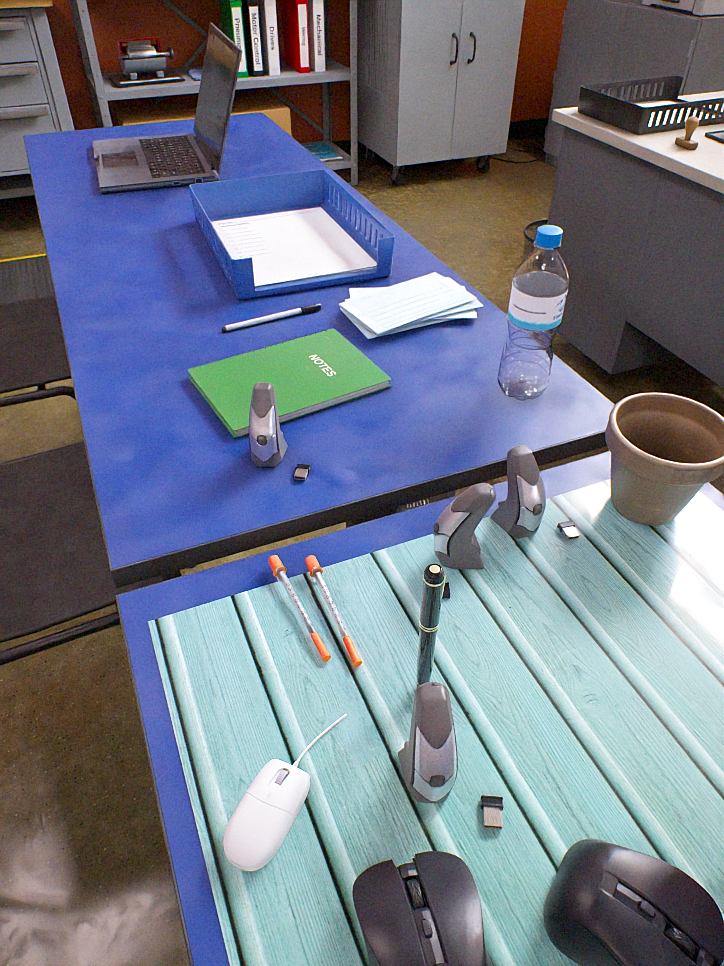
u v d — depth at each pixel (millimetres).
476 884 443
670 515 673
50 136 1684
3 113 2721
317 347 921
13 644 1478
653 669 564
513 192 3611
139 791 1244
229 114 1368
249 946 416
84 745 1309
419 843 461
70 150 1601
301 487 729
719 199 1573
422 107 3375
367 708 536
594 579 636
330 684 551
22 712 1359
